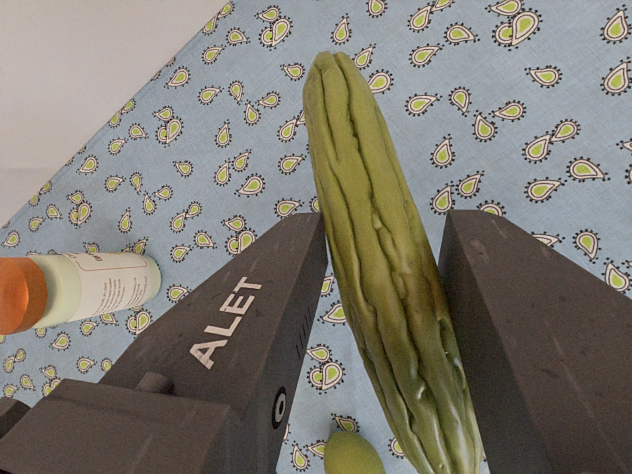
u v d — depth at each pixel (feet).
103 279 0.941
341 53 0.355
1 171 1.214
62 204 1.363
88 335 1.305
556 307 0.171
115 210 1.287
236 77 1.158
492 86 0.932
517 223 0.905
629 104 0.843
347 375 1.020
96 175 1.318
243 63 1.152
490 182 0.926
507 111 0.920
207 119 1.185
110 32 1.022
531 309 0.173
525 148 0.905
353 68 0.340
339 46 1.058
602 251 0.850
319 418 1.040
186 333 0.197
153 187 1.241
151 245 1.235
